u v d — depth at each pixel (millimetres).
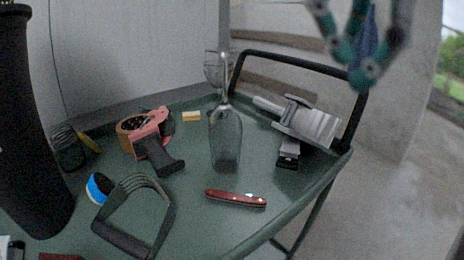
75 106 415
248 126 507
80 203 249
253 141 446
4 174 103
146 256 179
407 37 75
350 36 124
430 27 887
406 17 67
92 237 200
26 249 128
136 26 446
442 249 581
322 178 295
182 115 557
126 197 277
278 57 505
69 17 308
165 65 556
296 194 305
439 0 696
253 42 2677
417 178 1258
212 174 348
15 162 120
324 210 1123
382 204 1091
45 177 174
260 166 370
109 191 254
